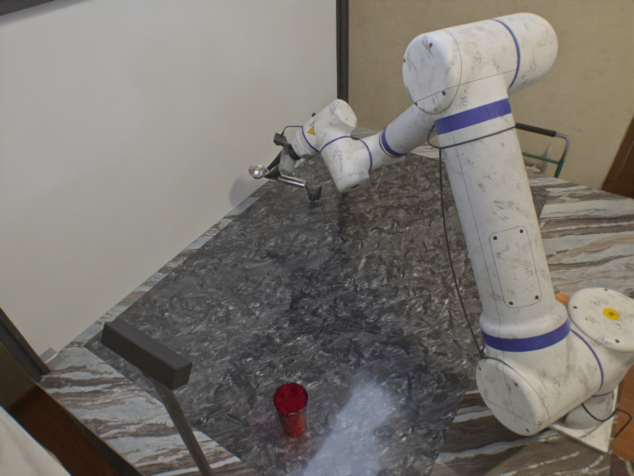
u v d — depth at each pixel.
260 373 1.138
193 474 0.957
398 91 2.646
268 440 1.007
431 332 1.213
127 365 1.169
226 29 1.339
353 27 2.570
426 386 1.093
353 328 1.233
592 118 2.145
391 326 1.233
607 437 0.965
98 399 1.099
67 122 1.021
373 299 1.309
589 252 1.422
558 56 2.075
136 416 1.062
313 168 1.853
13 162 0.949
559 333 0.781
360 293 1.329
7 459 0.877
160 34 1.152
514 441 0.983
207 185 1.501
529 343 0.780
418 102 0.788
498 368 0.823
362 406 1.060
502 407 0.852
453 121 0.750
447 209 1.615
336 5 1.783
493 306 0.814
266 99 1.615
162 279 1.403
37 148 0.983
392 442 0.993
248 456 0.981
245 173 1.656
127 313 1.303
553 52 0.779
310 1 1.639
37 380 1.135
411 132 1.136
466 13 2.192
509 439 0.987
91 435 1.345
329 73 1.920
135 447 1.005
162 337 1.234
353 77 2.763
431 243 1.481
